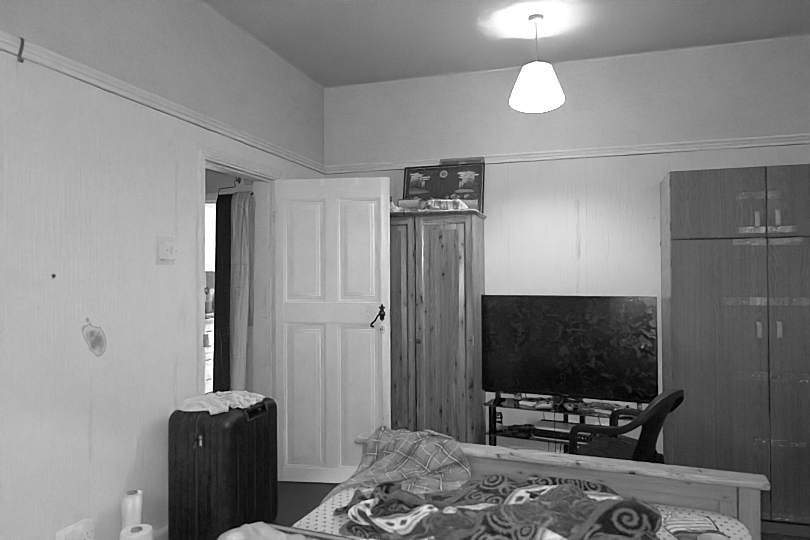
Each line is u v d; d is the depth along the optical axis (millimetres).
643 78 3934
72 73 2346
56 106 2285
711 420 3121
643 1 3199
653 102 3913
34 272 2187
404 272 3930
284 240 3848
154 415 2785
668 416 3344
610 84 3996
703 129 3821
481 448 2502
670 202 3196
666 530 1987
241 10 3279
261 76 3741
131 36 2668
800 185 3013
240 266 3889
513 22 3456
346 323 3791
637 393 3480
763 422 3049
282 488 3720
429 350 3867
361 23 3457
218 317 3982
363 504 1938
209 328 6096
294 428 3821
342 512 2081
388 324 3756
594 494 2198
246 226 3881
